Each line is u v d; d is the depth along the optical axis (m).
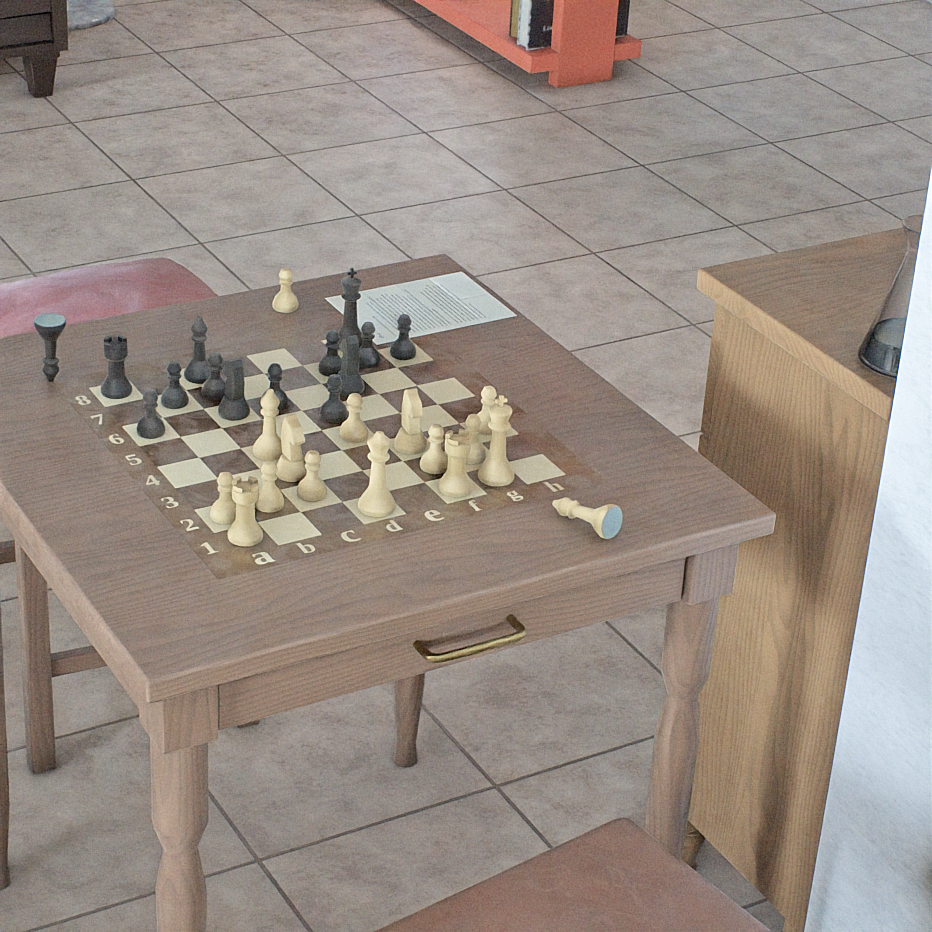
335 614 2.012
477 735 3.037
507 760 2.993
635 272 4.345
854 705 2.347
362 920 2.705
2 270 4.212
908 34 5.666
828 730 2.442
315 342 2.471
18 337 2.446
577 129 4.980
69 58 5.210
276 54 5.300
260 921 2.694
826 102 5.210
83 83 5.074
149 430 2.263
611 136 4.954
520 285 4.268
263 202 4.545
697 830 2.773
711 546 2.178
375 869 2.788
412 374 2.417
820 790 2.478
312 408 2.340
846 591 2.361
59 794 2.883
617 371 3.981
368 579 2.064
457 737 3.031
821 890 2.472
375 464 2.143
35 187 4.555
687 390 3.932
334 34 5.442
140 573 2.054
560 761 2.996
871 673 2.309
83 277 2.874
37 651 2.825
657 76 5.301
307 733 3.022
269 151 4.780
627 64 5.362
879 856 2.363
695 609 2.251
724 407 2.489
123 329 2.475
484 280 4.279
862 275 2.456
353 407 2.270
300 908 2.718
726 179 4.774
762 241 4.503
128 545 2.094
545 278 4.300
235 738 3.004
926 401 2.143
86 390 2.349
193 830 2.046
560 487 2.225
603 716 3.089
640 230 4.519
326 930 2.687
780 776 2.543
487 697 3.114
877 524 2.249
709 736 2.658
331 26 5.491
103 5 5.487
